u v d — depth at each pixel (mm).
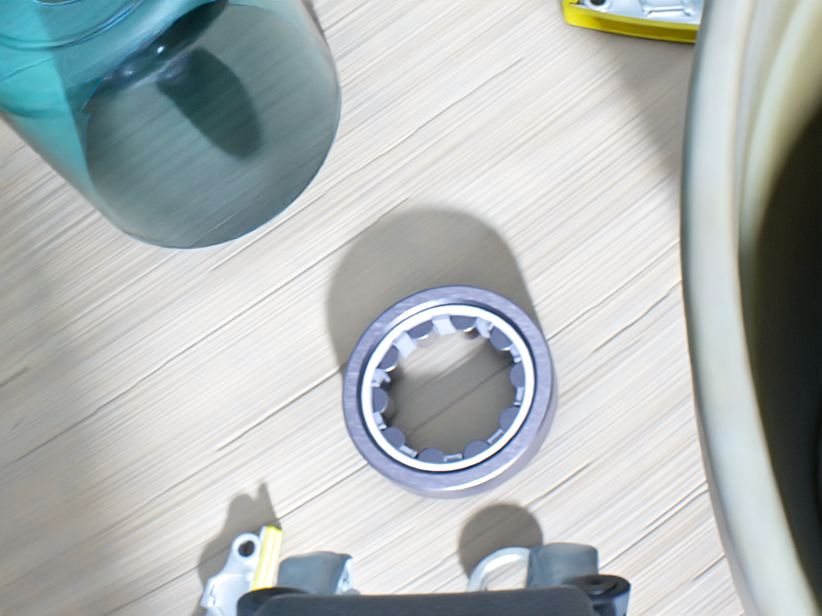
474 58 424
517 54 417
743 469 127
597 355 347
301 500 362
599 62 401
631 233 364
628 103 388
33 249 460
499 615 83
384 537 344
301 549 353
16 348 438
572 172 384
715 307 141
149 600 362
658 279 351
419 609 87
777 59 194
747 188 185
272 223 423
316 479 364
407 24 444
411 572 334
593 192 377
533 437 324
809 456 267
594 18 403
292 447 374
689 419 322
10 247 465
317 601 91
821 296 256
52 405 419
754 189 186
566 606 82
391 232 401
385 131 424
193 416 394
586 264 365
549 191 384
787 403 218
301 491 364
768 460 127
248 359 398
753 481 125
